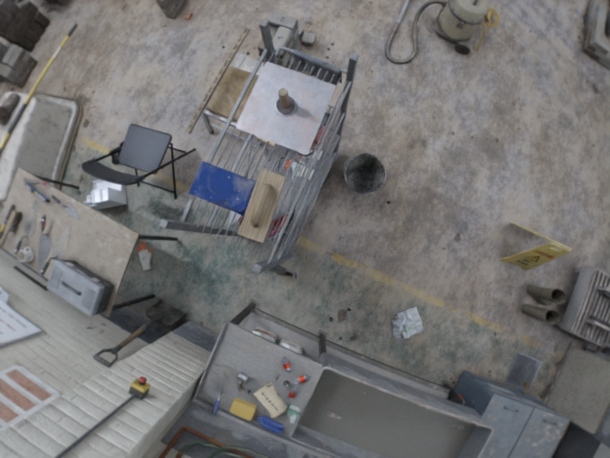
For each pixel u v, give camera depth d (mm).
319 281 2850
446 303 2841
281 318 2836
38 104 2451
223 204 1429
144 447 1288
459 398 2469
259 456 1577
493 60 2944
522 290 2845
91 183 2888
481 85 2931
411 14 2963
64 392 1418
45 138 2628
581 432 2596
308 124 1446
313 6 2965
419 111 2917
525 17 2970
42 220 2028
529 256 2570
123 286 2846
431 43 2949
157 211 2876
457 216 2875
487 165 2896
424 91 2926
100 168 2164
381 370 2648
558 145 2907
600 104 2930
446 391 2640
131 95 2926
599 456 2271
